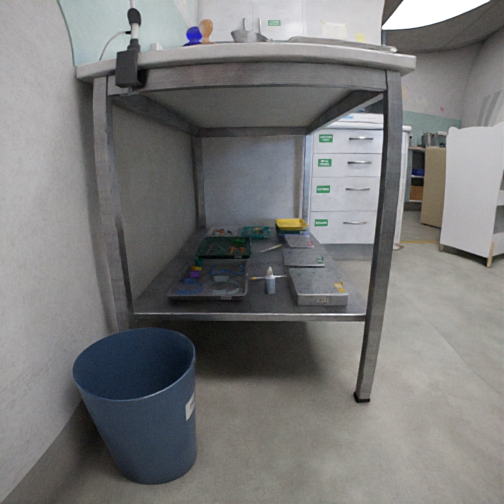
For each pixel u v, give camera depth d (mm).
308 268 1019
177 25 1371
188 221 1769
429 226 3153
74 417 590
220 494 548
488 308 1280
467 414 711
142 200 1064
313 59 577
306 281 906
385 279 713
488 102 2264
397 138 623
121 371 688
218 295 853
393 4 2899
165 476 560
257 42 596
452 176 2019
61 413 547
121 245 727
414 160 4471
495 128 1667
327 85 608
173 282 953
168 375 714
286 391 876
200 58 573
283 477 593
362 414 771
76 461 575
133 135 978
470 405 738
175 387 516
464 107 4118
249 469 620
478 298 1397
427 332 1149
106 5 694
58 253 597
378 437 680
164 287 972
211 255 1239
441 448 624
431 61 4013
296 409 807
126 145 926
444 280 1667
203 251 1361
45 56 498
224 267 1142
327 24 2106
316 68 596
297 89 852
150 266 1141
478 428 678
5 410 420
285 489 558
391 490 543
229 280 1011
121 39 783
